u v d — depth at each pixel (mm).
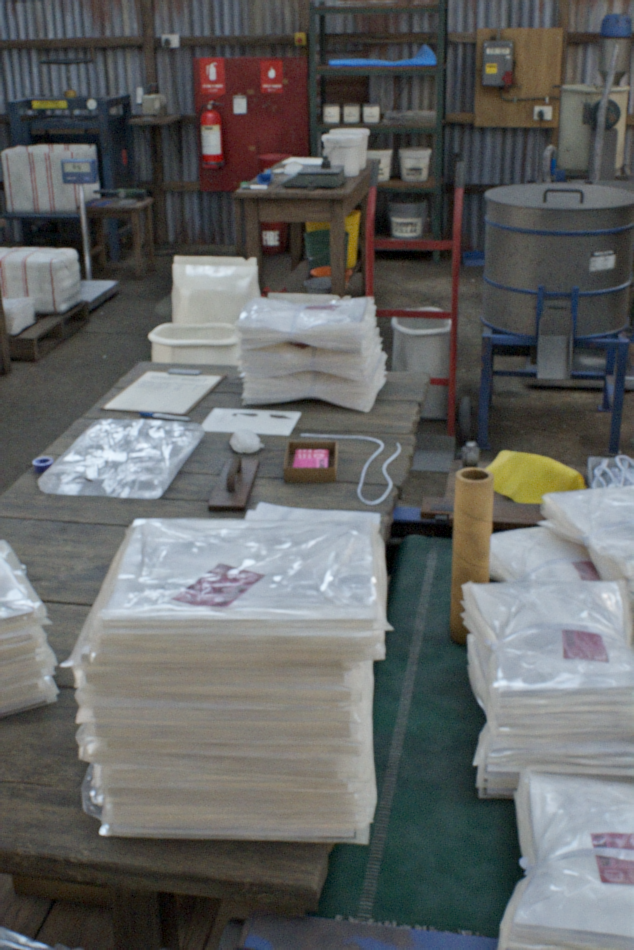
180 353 4462
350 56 7894
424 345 4857
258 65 7984
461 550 1830
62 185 7564
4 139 8614
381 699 1750
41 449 4768
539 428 4895
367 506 2245
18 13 8214
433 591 2063
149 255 7782
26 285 6235
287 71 7964
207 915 2010
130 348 6117
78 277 6441
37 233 8180
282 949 1257
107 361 5906
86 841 1362
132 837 1367
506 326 4534
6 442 4851
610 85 6588
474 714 1708
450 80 7865
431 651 1875
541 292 4370
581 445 4704
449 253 8202
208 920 1999
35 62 8346
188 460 2483
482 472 1820
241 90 8075
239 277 4680
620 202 4312
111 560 2048
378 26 7816
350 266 6829
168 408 2786
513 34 7593
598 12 7522
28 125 8002
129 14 8089
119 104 7946
